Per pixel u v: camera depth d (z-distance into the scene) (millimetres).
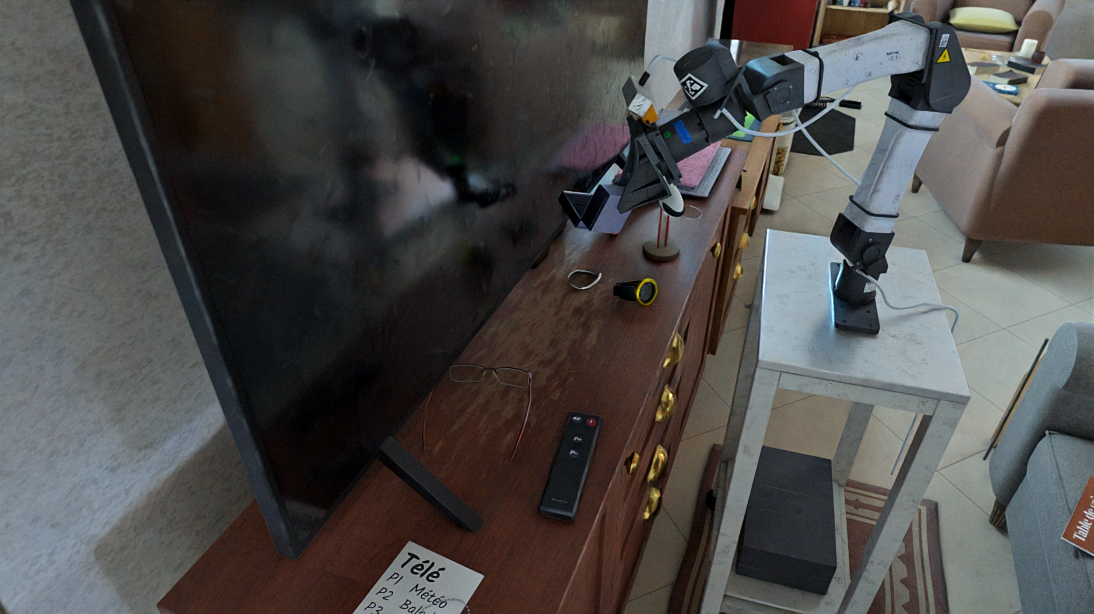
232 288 501
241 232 498
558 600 710
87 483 792
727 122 894
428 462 868
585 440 875
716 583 1355
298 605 706
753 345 1486
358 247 640
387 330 721
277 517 615
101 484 810
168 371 871
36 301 692
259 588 722
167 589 946
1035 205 2644
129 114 400
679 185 1498
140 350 824
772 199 3299
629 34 1340
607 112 1311
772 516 1427
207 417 951
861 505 1837
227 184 476
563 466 839
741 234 2280
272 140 508
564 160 1136
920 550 1718
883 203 1028
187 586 723
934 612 1579
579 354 1046
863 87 4909
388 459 765
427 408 915
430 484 775
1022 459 1580
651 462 1418
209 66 441
